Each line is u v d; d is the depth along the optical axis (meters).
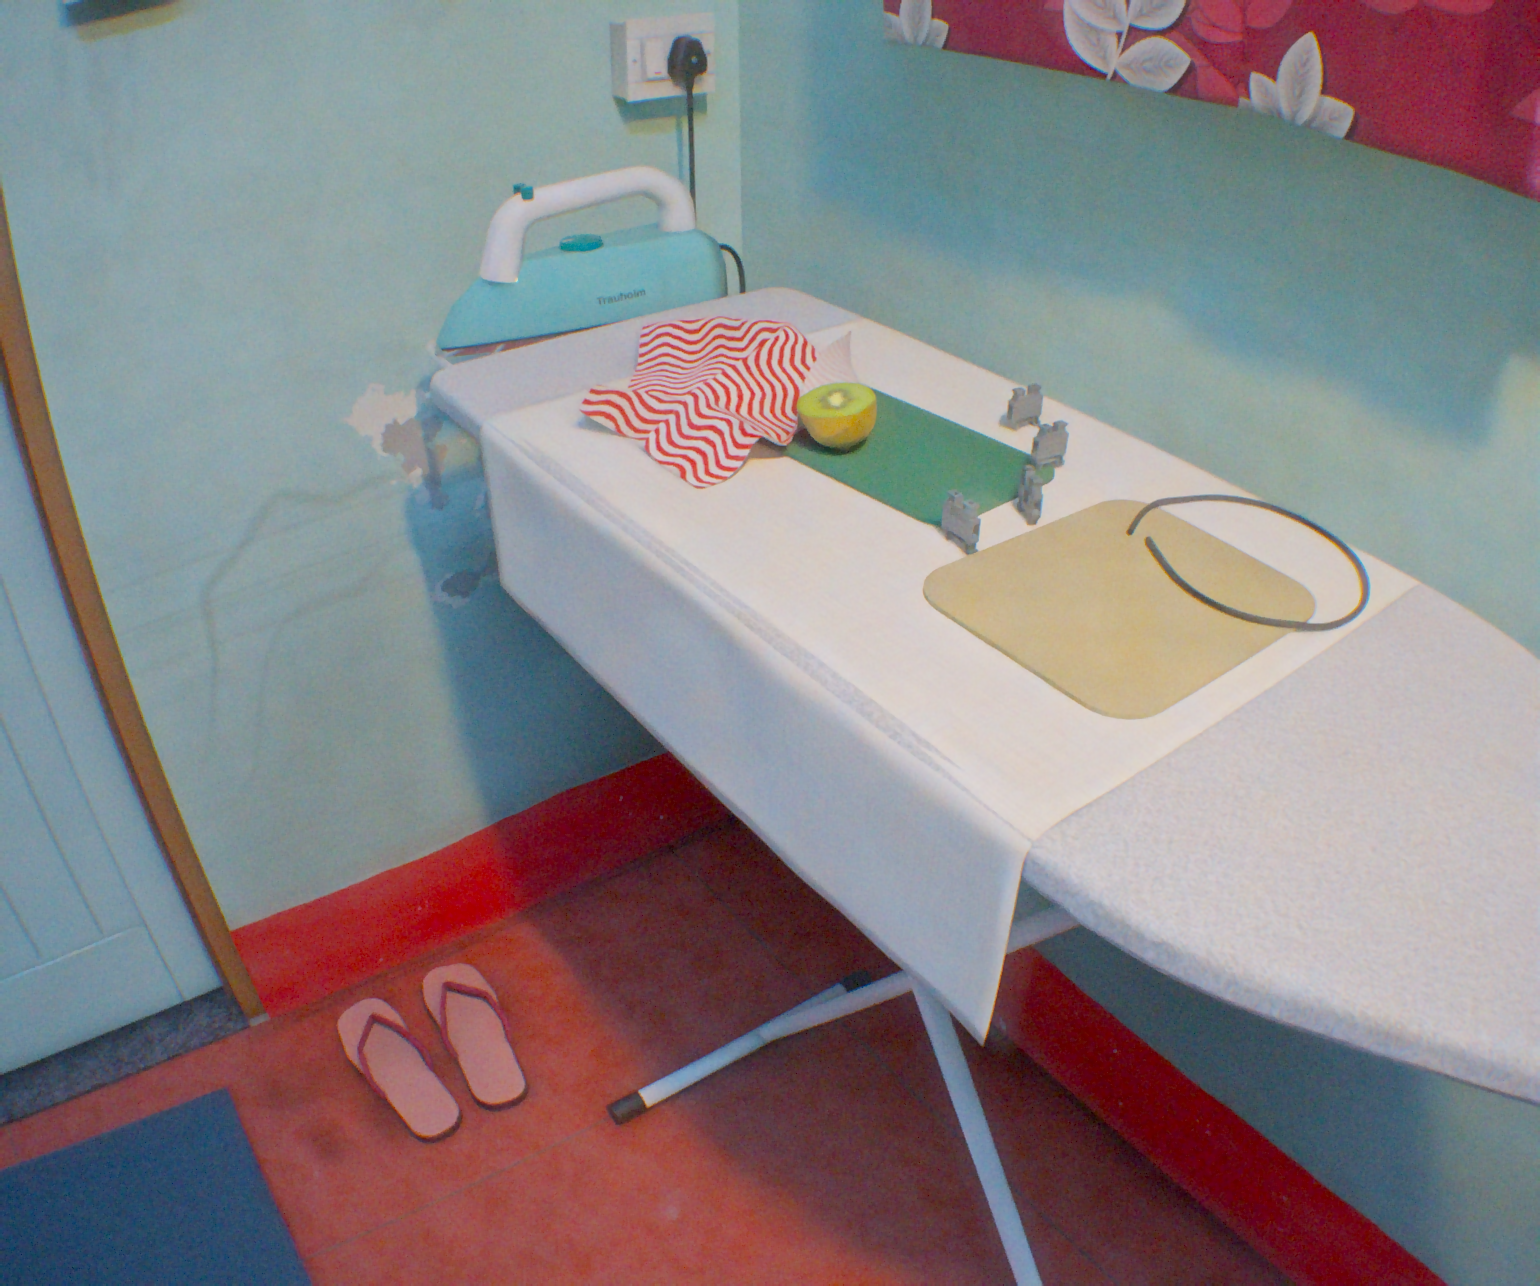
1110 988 1.244
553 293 1.058
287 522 1.176
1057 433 0.789
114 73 0.853
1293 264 0.780
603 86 1.147
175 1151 1.257
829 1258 1.191
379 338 1.143
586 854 1.667
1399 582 0.683
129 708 1.165
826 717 0.612
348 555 1.238
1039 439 0.781
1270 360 0.830
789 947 1.587
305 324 1.088
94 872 1.292
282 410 1.116
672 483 0.791
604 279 1.073
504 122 1.106
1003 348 1.065
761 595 0.674
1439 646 0.627
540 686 1.480
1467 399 0.699
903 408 0.883
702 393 0.844
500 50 1.063
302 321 1.085
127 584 1.093
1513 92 0.495
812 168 1.191
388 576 1.280
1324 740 0.560
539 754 1.530
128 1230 1.151
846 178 1.154
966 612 0.653
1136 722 0.576
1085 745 0.562
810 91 1.146
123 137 0.888
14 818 1.194
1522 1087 0.390
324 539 1.211
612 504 0.769
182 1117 1.298
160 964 1.404
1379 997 0.423
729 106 1.244
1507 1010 0.408
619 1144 1.322
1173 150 0.827
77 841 1.260
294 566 1.204
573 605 0.850
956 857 0.558
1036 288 1.004
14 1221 1.129
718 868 1.714
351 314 1.113
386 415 1.189
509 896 1.616
